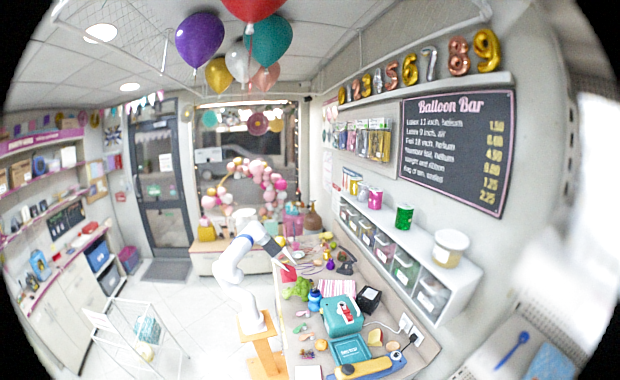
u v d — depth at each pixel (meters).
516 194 0.337
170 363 0.994
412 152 0.753
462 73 0.424
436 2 0.418
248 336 0.880
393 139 0.866
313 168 2.513
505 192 0.364
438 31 0.445
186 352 1.177
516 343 0.167
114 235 2.021
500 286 0.358
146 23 0.518
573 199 0.141
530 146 0.280
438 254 0.489
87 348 0.525
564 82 0.110
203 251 2.145
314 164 2.450
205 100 2.140
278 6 0.450
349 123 1.191
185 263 2.506
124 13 0.340
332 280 1.180
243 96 2.256
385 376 0.549
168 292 1.875
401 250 0.695
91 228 1.335
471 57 0.392
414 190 0.778
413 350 0.652
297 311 0.953
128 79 1.131
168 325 1.410
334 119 1.613
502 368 0.136
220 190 2.357
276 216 2.686
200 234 2.320
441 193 0.614
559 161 0.197
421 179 0.714
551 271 0.059
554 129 0.197
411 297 0.581
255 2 0.385
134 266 2.091
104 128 1.734
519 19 0.165
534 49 0.173
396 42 0.724
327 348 0.725
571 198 0.147
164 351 1.091
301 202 1.912
